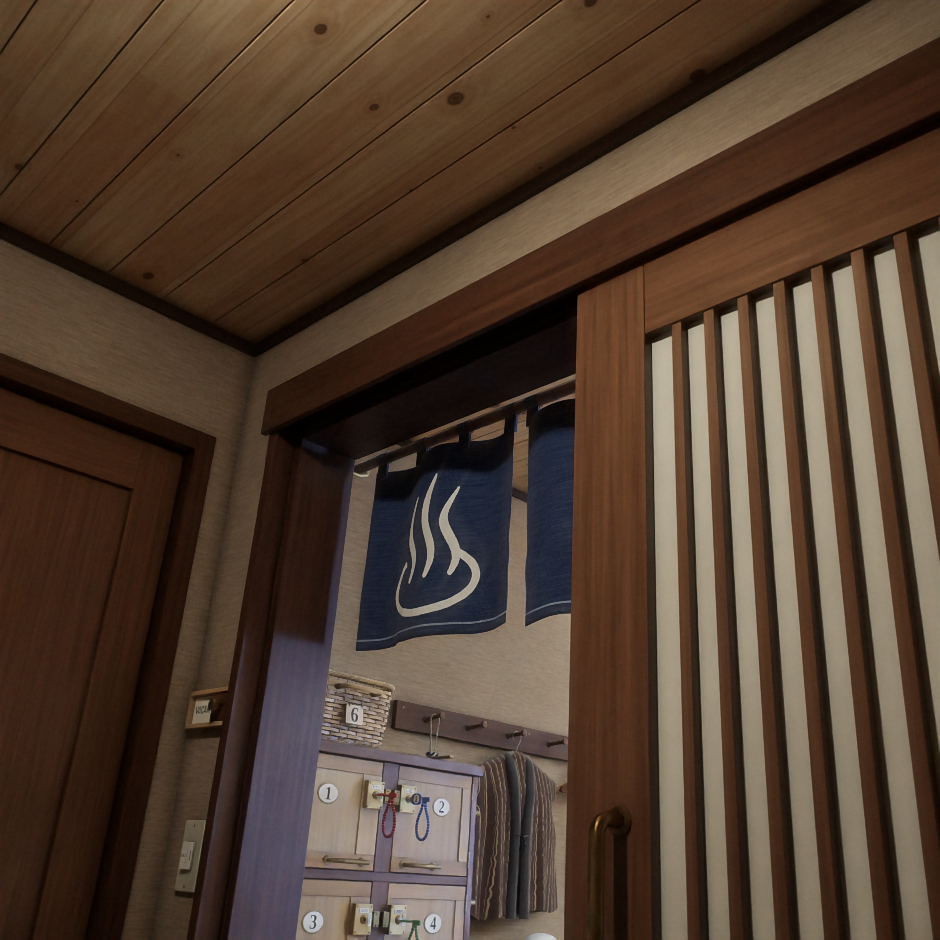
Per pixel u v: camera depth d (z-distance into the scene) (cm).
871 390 95.2
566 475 152.3
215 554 194.5
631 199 128.1
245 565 185.7
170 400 195.5
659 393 117.4
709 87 132.9
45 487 176.4
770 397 105.3
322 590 179.0
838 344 101.3
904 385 94.2
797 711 91.2
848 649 88.2
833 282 104.3
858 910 81.4
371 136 150.1
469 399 164.5
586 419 122.9
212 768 170.0
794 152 110.0
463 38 131.2
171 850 170.9
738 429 107.0
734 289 112.1
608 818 97.0
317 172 158.9
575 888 100.7
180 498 193.3
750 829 90.7
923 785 79.7
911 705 82.5
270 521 176.7
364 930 190.2
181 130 151.6
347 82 140.0
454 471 173.8
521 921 278.9
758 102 126.5
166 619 182.2
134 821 168.4
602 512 115.6
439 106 143.3
